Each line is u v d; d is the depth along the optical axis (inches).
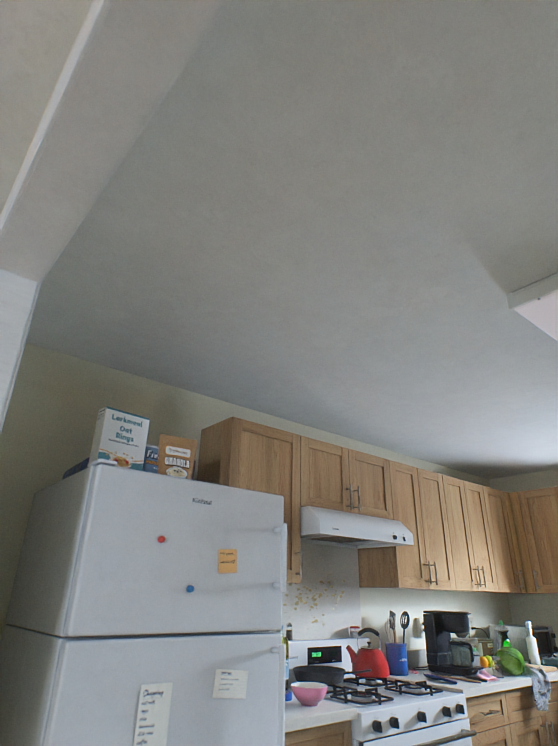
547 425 120.95
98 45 29.20
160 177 51.20
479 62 39.50
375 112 43.78
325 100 42.83
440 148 47.14
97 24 28.30
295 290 69.67
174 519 62.30
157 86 31.49
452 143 46.59
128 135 34.93
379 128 45.27
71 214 42.42
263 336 82.33
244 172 50.35
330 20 36.86
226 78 41.19
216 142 47.07
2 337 47.89
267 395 106.75
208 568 63.18
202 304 73.60
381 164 49.03
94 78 31.09
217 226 57.86
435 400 107.28
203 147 47.63
